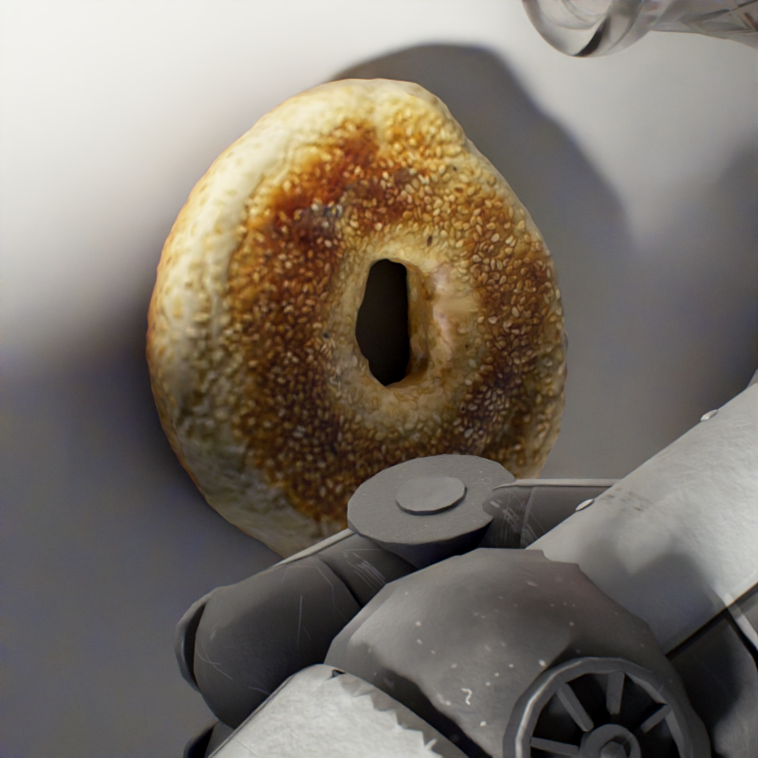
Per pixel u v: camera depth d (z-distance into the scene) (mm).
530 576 136
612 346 372
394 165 310
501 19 340
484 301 323
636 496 147
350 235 307
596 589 137
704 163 374
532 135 350
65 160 303
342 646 141
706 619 136
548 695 123
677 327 380
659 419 383
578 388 370
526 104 348
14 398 308
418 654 131
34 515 314
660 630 135
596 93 356
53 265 306
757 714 137
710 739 134
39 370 309
